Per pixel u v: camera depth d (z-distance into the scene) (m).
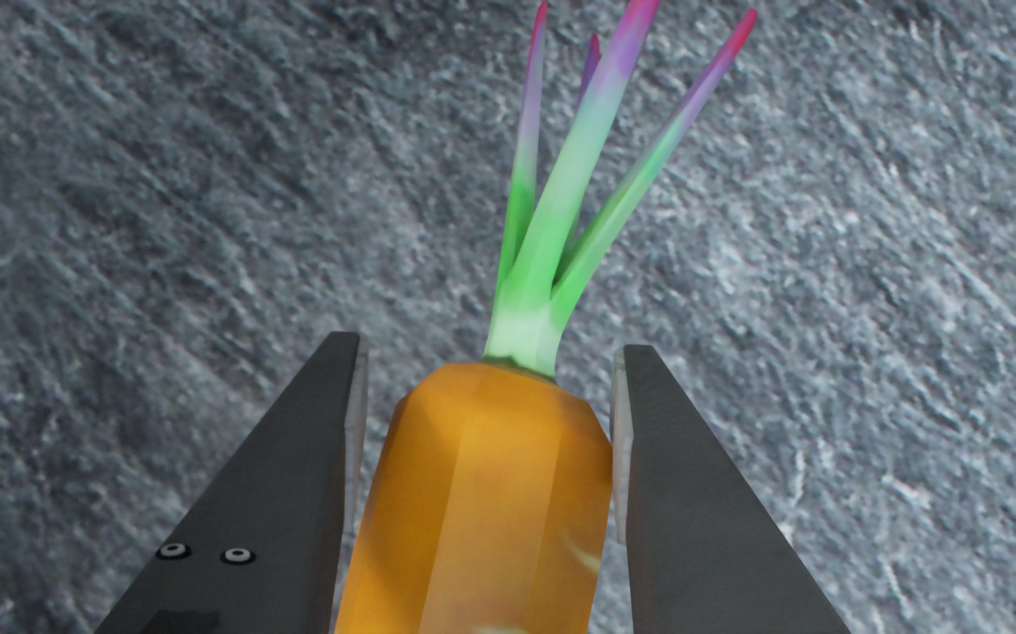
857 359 0.382
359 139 0.378
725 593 0.252
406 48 0.382
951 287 0.387
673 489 0.277
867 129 0.390
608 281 0.379
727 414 0.378
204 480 0.365
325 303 0.373
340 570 0.366
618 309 0.379
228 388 0.368
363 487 0.368
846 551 0.376
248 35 0.379
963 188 0.390
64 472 0.363
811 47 0.391
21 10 0.375
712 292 0.381
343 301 0.373
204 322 0.370
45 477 0.362
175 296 0.370
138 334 0.368
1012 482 0.382
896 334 0.384
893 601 0.376
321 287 0.373
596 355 0.377
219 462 0.366
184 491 0.365
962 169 0.390
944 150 0.391
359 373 0.304
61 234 0.369
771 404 0.379
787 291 0.383
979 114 0.393
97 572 0.361
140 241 0.371
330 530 0.266
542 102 0.383
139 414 0.366
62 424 0.364
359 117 0.379
